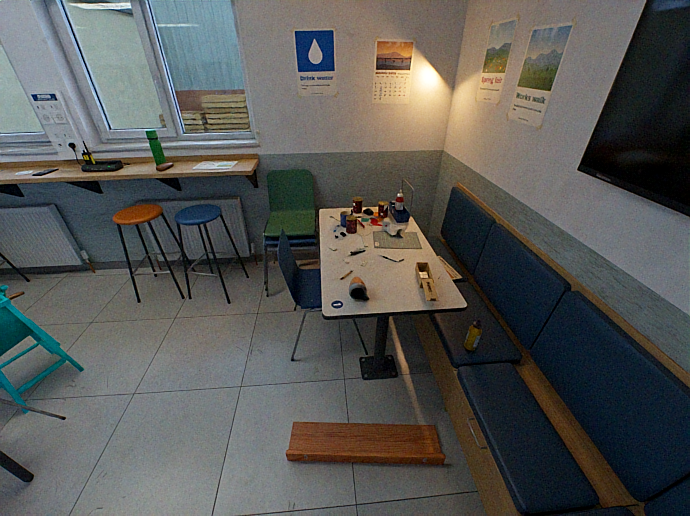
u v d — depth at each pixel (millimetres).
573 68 1213
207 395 1800
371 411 1715
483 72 1877
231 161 2362
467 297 1874
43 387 1837
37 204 2487
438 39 2117
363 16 2010
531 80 1458
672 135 811
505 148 1700
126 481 1417
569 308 1236
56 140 2216
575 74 1206
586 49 1148
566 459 1093
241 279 2783
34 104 2080
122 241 2253
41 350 2081
